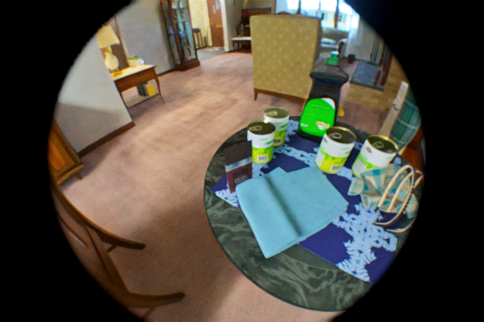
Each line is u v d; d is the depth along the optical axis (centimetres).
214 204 39.8
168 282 80.1
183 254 91.2
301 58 163.2
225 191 42.0
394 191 33.9
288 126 62.1
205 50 624.0
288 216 33.6
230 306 71.3
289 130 60.1
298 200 37.9
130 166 149.7
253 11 465.2
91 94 153.7
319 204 36.7
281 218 32.9
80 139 160.2
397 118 37.4
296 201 37.8
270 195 37.2
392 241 28.7
